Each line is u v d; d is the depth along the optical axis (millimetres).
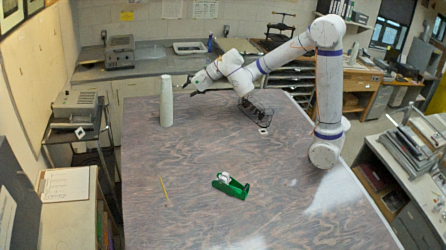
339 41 937
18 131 946
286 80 2863
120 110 2260
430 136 1803
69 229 922
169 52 2523
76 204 1035
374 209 1166
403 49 3723
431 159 1472
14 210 607
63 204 1017
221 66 1337
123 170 1245
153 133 1502
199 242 984
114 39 2176
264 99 1948
